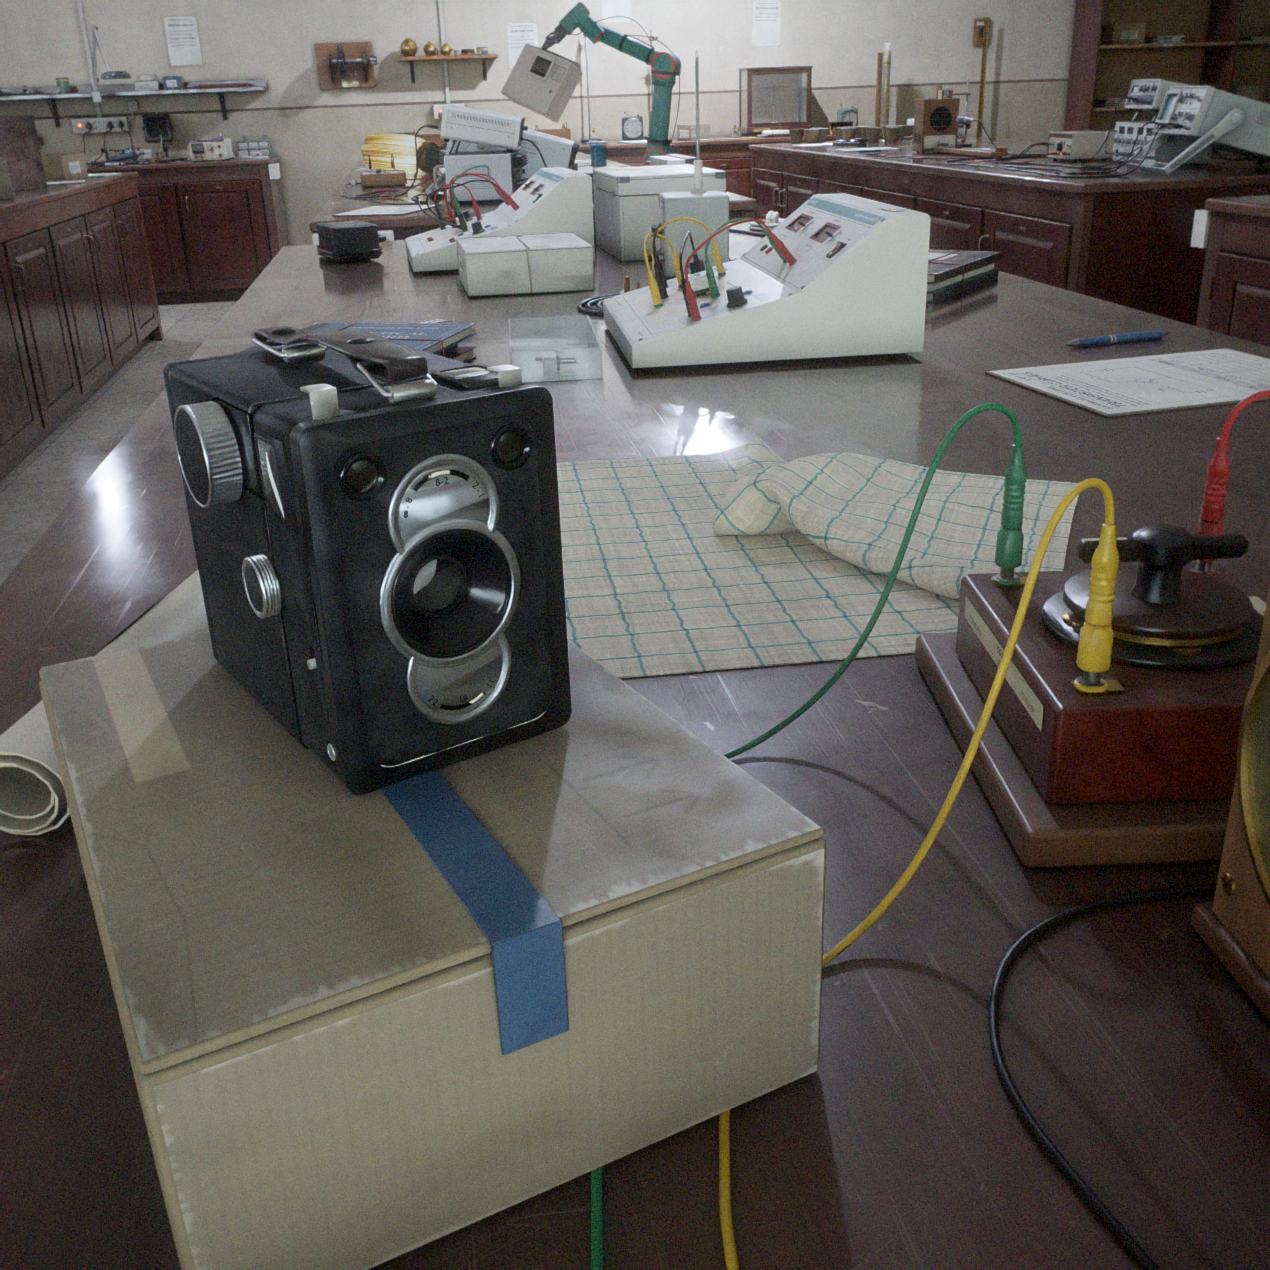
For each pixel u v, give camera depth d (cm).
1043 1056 39.5
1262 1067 38.7
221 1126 29.3
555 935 32.0
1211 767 48.9
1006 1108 37.5
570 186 224.0
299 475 34.4
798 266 144.9
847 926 46.0
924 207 487.9
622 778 38.7
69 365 516.9
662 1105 36.0
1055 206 391.0
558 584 39.9
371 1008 30.3
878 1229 33.7
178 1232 29.9
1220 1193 34.4
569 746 40.7
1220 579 59.6
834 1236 33.6
